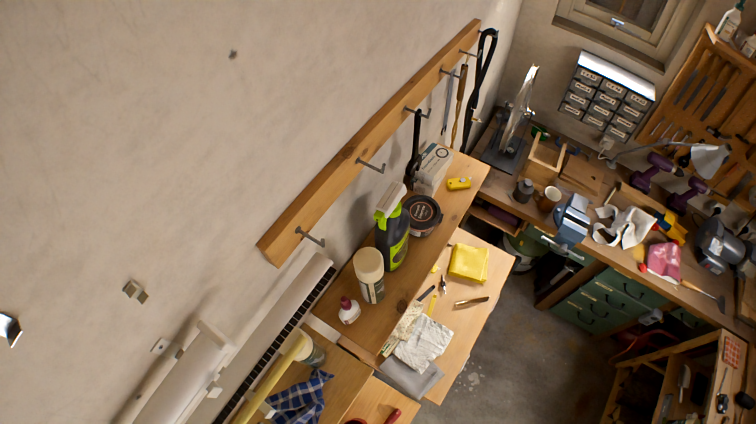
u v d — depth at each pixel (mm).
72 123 170
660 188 1413
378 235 663
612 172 1468
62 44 139
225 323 462
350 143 542
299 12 311
